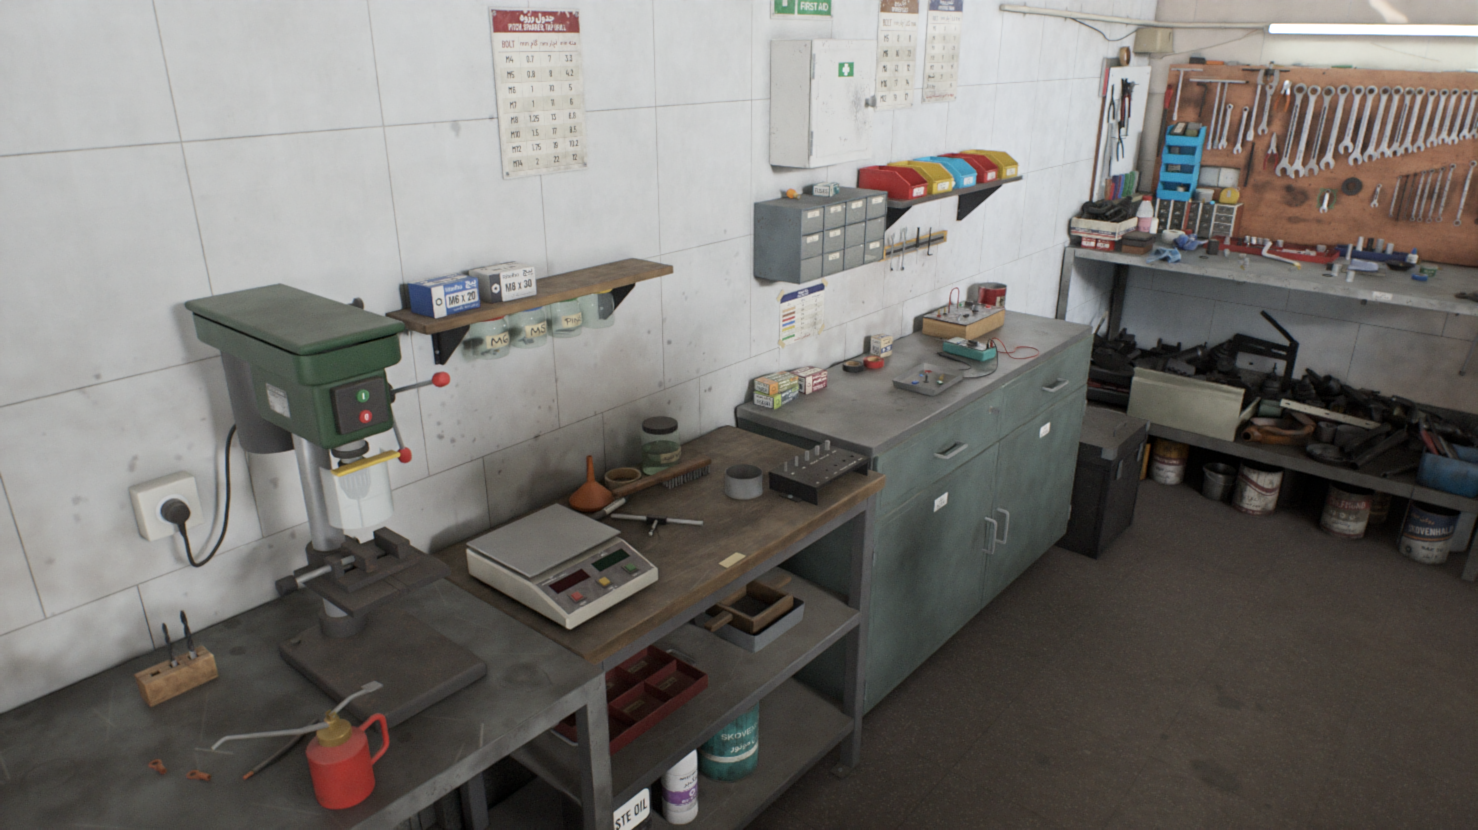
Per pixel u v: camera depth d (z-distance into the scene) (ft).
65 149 4.293
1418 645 10.273
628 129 6.839
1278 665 9.947
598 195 6.776
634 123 6.868
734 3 7.343
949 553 9.311
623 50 6.626
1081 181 13.481
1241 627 10.594
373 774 4.192
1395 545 12.323
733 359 8.410
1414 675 9.784
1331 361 13.980
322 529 4.863
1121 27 13.257
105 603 4.899
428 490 6.278
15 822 3.975
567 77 6.308
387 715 4.511
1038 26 11.325
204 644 5.169
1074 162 13.131
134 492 4.796
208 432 5.095
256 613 5.452
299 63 4.989
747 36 7.544
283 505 5.524
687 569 6.192
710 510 6.962
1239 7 13.420
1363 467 12.104
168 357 4.849
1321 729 9.016
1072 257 13.495
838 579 8.390
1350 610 10.910
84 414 4.616
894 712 9.248
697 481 7.414
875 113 9.162
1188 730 9.008
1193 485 13.972
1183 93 14.114
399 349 4.366
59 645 4.776
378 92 5.361
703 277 7.844
